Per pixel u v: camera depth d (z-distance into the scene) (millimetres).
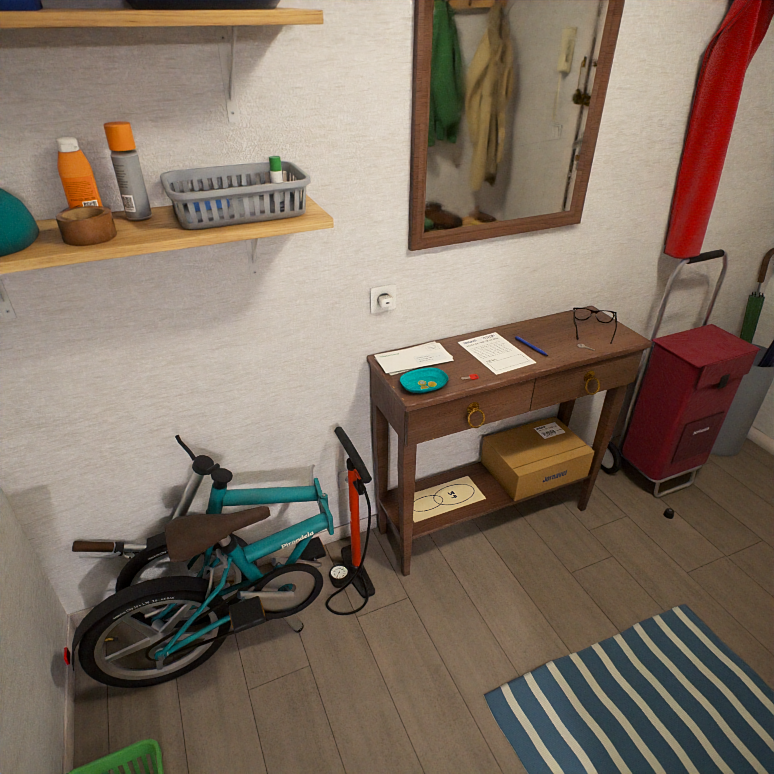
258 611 1516
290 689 1712
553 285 1944
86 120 1178
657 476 2268
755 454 2587
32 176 1192
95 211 1156
